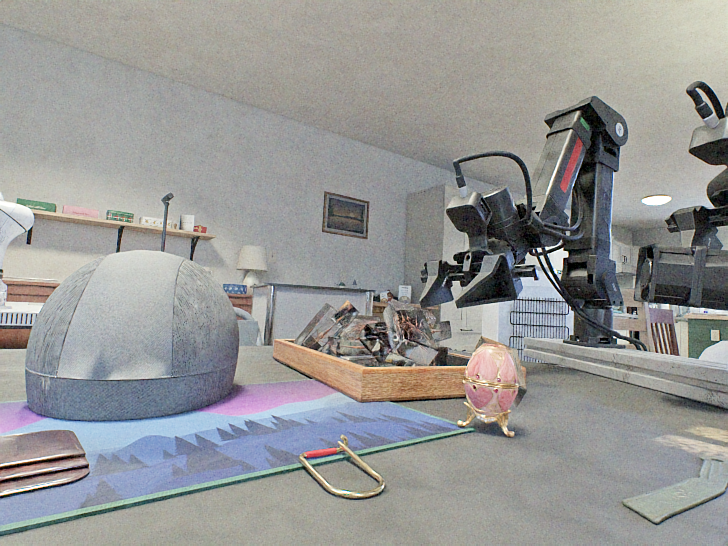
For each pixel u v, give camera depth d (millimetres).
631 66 2979
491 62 3013
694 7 2398
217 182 3660
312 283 4167
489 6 2466
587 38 2705
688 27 2561
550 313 1552
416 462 240
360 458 228
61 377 278
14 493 175
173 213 3444
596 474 236
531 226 591
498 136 4259
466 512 184
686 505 198
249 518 169
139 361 288
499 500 197
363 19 2631
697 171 4961
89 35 2943
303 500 187
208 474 205
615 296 697
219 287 385
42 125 2967
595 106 688
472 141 4416
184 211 3494
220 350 343
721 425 368
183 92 3524
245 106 3832
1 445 215
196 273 359
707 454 284
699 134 452
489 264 509
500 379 299
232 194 3733
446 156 4880
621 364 608
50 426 267
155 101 3396
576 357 719
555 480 225
